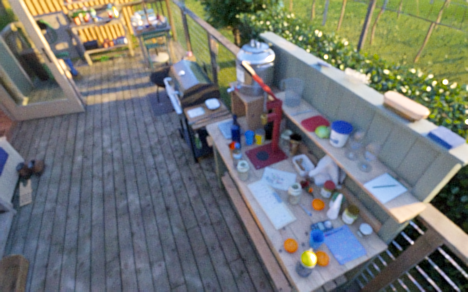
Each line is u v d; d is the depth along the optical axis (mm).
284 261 1176
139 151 3101
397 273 1312
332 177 1374
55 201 2589
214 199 2486
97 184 2731
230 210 2379
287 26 3029
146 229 2281
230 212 2363
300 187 1341
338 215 1338
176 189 2610
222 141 1855
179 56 5305
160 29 4484
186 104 2290
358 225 1287
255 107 1692
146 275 1974
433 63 4444
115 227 2316
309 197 1437
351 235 1243
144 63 5151
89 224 2357
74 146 3269
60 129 3567
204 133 3072
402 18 6458
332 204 1336
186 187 2622
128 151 3110
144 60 5272
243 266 1981
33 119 3820
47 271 2042
